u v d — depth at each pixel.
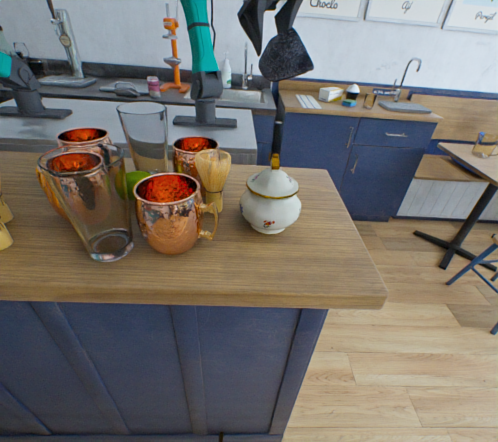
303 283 0.385
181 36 1.975
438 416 1.199
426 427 1.163
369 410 1.198
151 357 0.675
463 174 2.225
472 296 1.778
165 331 0.611
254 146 0.750
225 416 0.904
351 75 2.148
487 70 2.149
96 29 1.940
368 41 2.018
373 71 2.135
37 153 0.654
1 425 0.906
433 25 1.956
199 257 0.411
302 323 0.595
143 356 0.672
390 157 1.981
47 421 0.895
